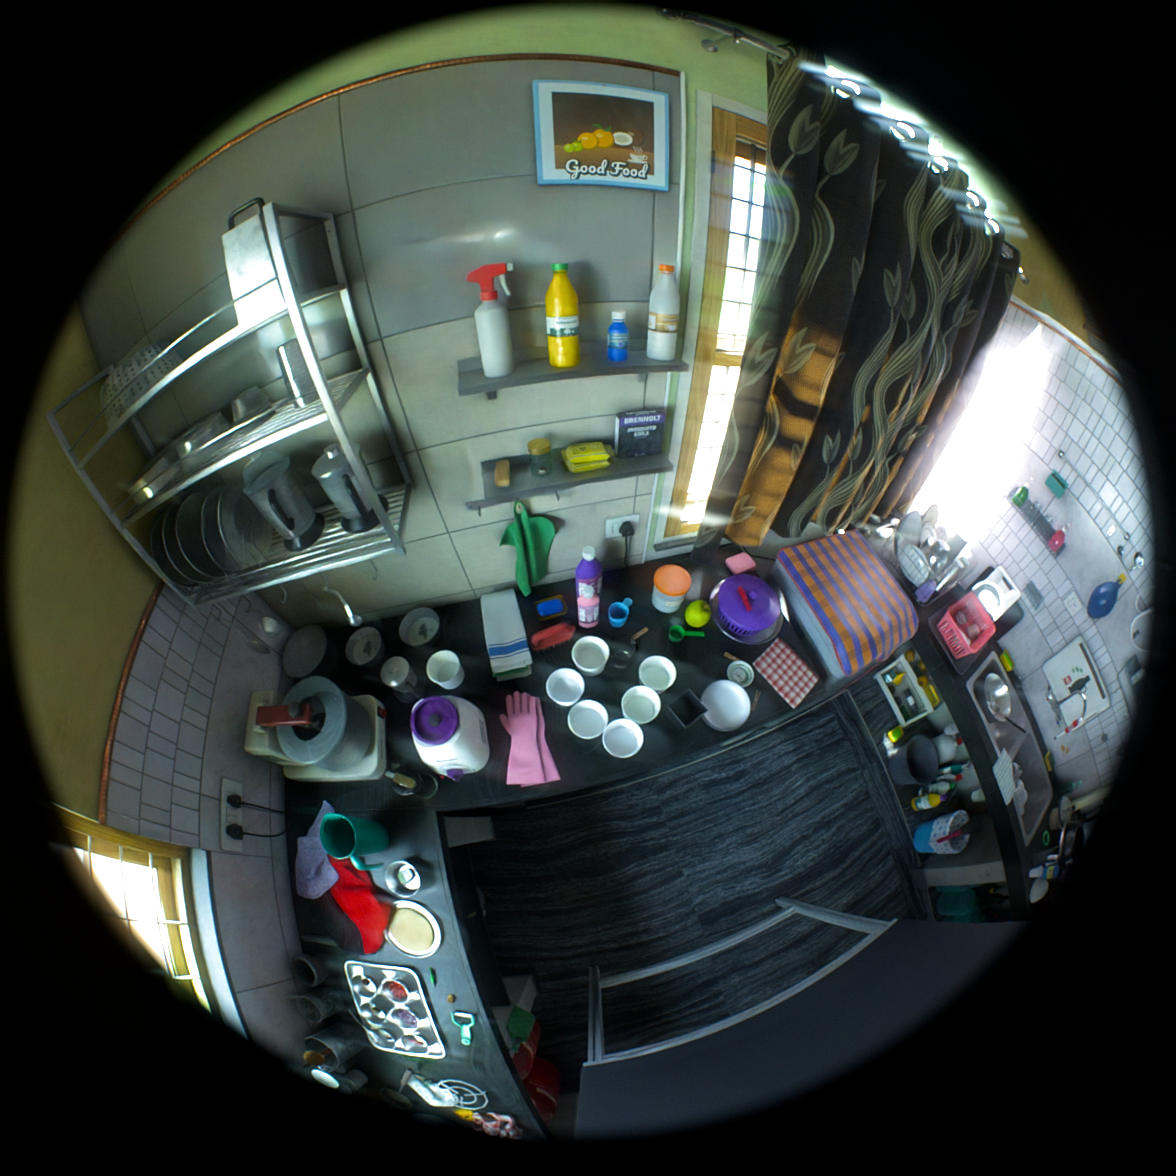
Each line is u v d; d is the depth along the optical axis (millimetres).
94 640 256
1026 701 733
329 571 998
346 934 509
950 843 811
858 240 411
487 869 1273
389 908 587
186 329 317
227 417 522
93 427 229
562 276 512
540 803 1463
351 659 1086
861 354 700
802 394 791
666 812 1448
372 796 832
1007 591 903
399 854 725
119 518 363
